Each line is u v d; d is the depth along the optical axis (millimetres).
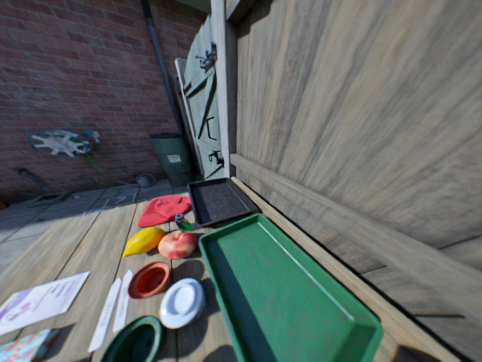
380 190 225
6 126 1178
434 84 149
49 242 360
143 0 1010
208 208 511
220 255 335
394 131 187
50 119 1268
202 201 554
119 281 278
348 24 194
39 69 1076
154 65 1354
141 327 202
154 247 334
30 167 1413
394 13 157
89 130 1440
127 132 1604
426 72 150
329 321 228
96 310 236
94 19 1047
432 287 177
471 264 166
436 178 168
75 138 1369
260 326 221
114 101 1385
